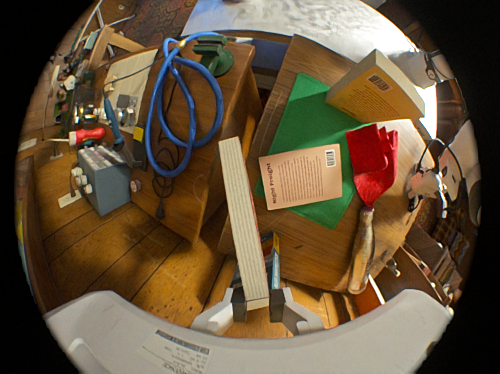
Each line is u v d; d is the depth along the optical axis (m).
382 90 0.086
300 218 0.313
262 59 0.582
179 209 0.361
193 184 0.327
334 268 0.341
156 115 0.288
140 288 0.213
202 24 0.255
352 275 0.278
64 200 0.187
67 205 0.194
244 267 0.080
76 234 0.173
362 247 0.249
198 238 0.441
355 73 0.102
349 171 0.254
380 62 0.055
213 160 0.301
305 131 0.251
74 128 0.359
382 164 0.185
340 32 0.189
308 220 0.311
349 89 0.134
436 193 0.111
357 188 0.255
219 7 0.219
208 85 0.247
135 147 0.319
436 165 0.516
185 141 0.297
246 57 0.213
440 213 0.090
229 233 0.364
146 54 0.223
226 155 0.094
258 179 0.301
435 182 0.106
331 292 0.404
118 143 0.227
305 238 0.327
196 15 0.237
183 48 0.217
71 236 0.155
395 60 0.145
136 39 0.728
